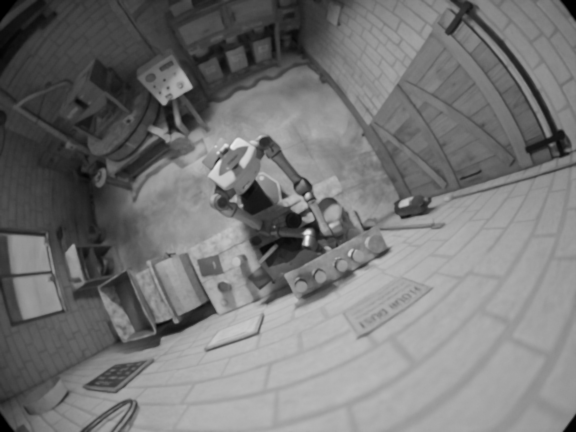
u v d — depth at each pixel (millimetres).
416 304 482
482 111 782
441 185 1566
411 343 350
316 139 2538
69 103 891
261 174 2234
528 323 134
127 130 1624
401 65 1276
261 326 941
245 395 415
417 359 293
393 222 1824
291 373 462
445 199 1309
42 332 707
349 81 2169
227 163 923
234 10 1340
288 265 1551
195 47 1618
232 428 278
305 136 2543
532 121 422
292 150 2526
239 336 859
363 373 342
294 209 1591
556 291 106
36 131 1062
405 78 1299
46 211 1393
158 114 1978
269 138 1139
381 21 1070
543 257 197
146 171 2530
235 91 2626
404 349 348
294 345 621
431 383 209
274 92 2616
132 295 1261
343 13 1345
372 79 1763
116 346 1558
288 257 1556
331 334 590
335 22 1515
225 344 866
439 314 376
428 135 1433
